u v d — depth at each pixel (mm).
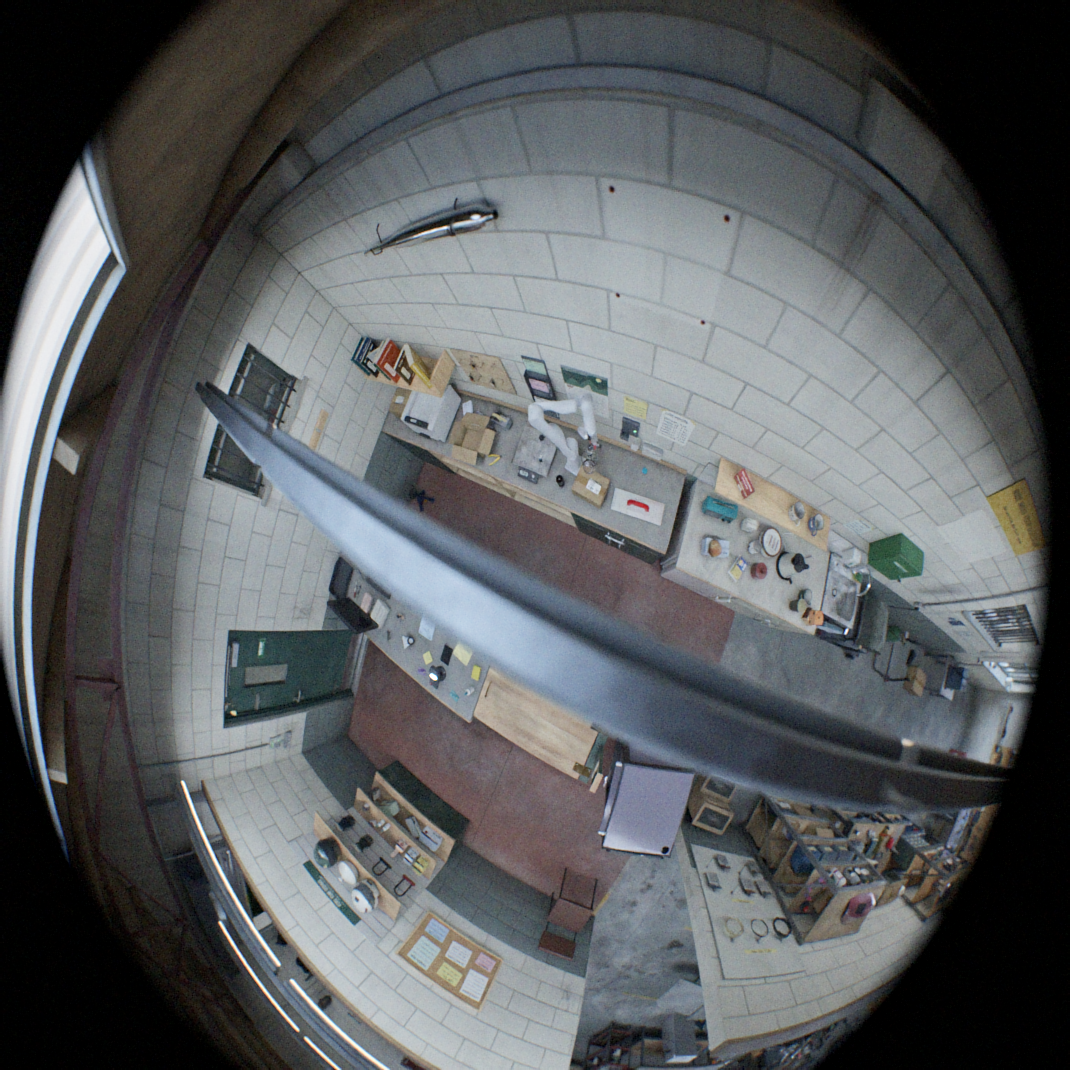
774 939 622
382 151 712
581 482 2248
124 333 404
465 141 656
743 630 2529
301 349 1933
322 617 2905
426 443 2854
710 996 453
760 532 1885
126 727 397
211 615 1618
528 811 2820
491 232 1022
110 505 666
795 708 243
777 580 1785
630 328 1201
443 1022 788
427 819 2679
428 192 891
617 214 746
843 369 632
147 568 1013
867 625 1483
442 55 371
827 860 899
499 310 1497
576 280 1099
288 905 1089
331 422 2460
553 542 3265
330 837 1880
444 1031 709
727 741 229
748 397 1122
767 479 1549
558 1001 1177
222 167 373
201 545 1478
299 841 1738
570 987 1339
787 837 1374
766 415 1131
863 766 150
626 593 2963
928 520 607
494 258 1156
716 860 1570
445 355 2170
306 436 2248
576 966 1593
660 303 996
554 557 3236
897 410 510
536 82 406
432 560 353
